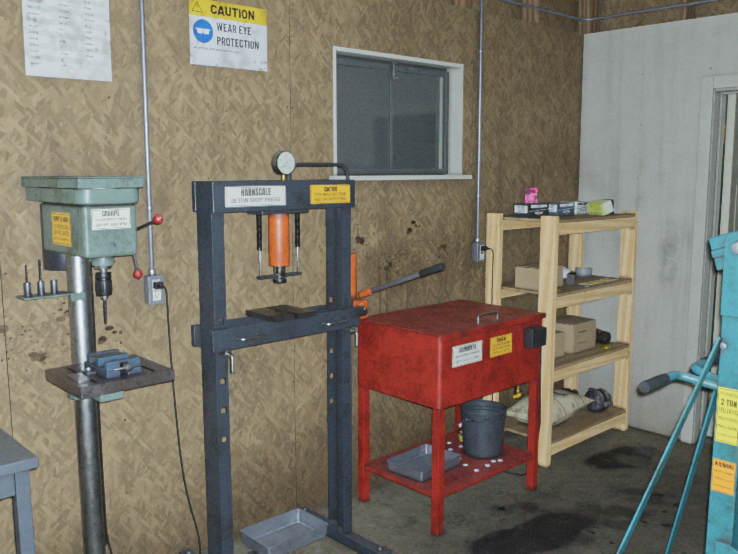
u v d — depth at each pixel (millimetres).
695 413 4406
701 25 4164
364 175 3666
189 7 2873
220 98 3009
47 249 2440
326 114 3382
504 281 4403
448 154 4081
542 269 3982
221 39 2981
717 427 2021
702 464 4120
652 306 4542
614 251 4692
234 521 3268
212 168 3018
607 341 4588
